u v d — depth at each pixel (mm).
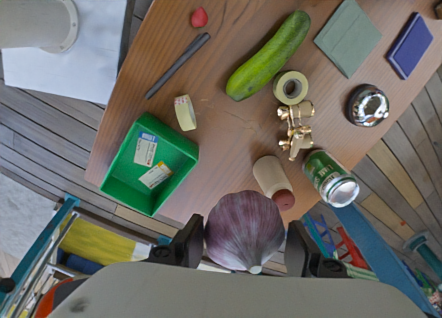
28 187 1416
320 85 309
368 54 273
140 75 291
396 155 1407
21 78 344
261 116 335
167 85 301
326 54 278
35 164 1304
